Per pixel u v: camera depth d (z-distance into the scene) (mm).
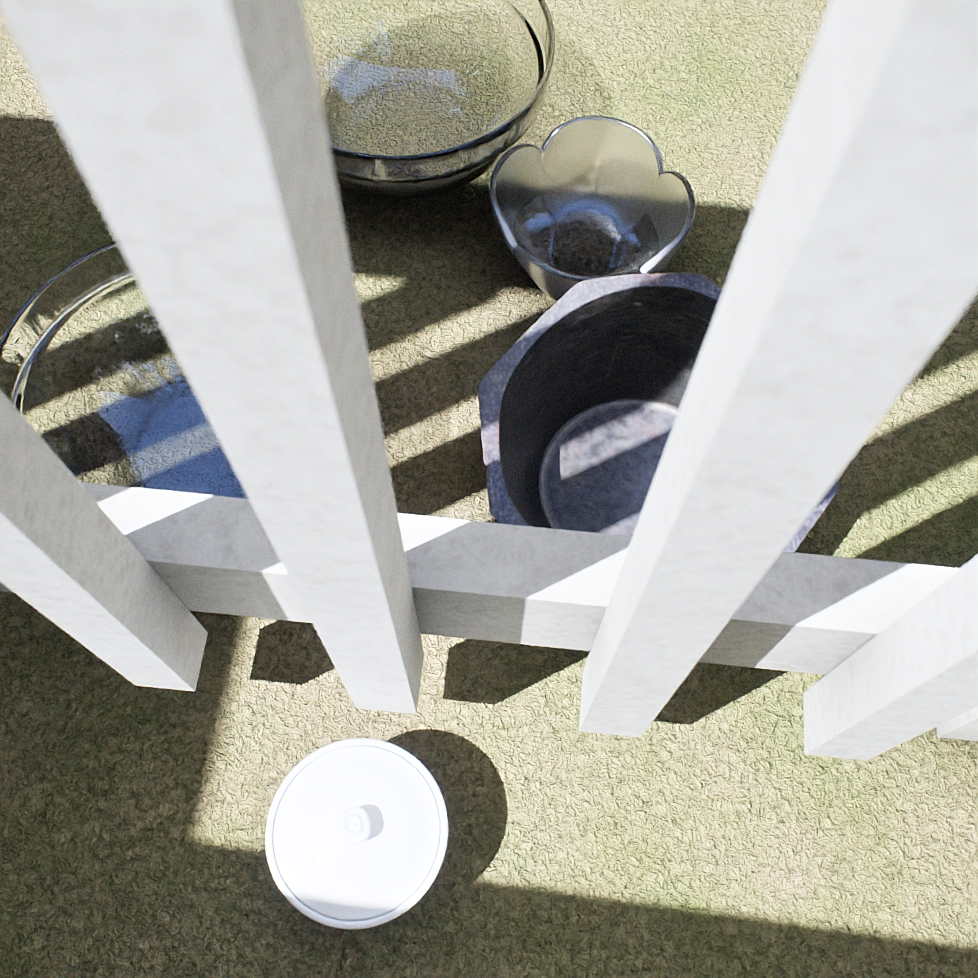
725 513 290
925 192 167
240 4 152
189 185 183
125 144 175
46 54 158
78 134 174
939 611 416
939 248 179
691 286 685
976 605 384
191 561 495
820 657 530
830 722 541
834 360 214
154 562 496
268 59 169
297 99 190
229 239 196
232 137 171
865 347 208
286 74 181
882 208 171
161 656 526
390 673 503
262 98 168
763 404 233
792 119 197
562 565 497
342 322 254
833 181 166
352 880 559
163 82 161
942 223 173
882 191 167
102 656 532
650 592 357
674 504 302
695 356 716
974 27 137
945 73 145
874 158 161
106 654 527
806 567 498
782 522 291
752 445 251
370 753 593
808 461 256
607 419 744
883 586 495
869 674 489
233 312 220
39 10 151
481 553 499
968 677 412
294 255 200
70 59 159
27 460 365
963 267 183
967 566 394
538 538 502
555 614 508
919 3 135
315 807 574
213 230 194
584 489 721
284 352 233
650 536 350
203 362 241
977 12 135
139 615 490
